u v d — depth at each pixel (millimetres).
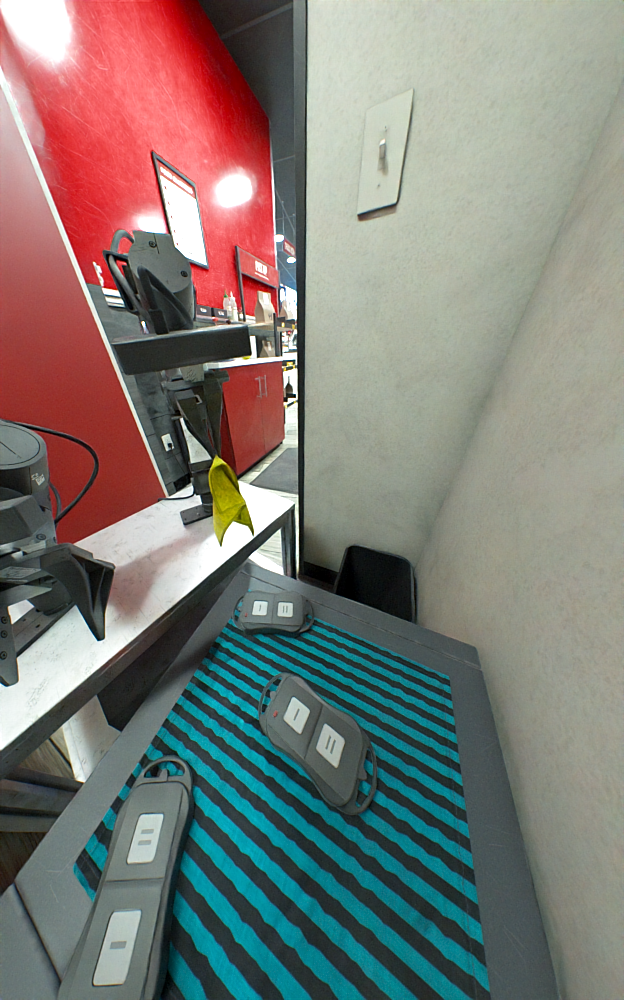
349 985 148
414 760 227
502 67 301
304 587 402
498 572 315
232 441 1651
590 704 171
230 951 159
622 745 148
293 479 1877
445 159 354
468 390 481
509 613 277
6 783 306
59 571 202
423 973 150
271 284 2398
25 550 197
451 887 173
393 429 584
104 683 370
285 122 2016
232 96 1614
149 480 1166
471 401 488
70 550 203
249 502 723
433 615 521
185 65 1304
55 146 927
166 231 1383
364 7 321
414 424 557
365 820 200
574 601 199
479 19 292
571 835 165
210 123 1505
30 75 841
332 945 159
